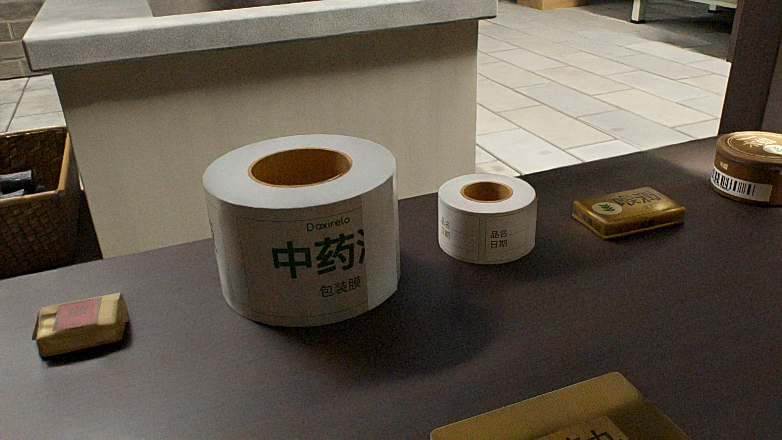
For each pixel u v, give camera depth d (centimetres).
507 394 41.7
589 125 158.9
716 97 173.2
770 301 49.5
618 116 162.9
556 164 137.2
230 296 51.1
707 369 43.0
